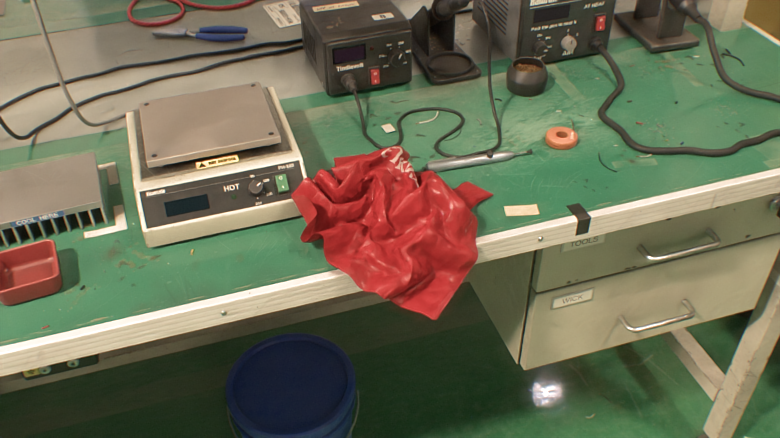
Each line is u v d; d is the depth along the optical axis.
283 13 1.370
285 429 1.376
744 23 1.285
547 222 0.911
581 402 1.674
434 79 1.157
